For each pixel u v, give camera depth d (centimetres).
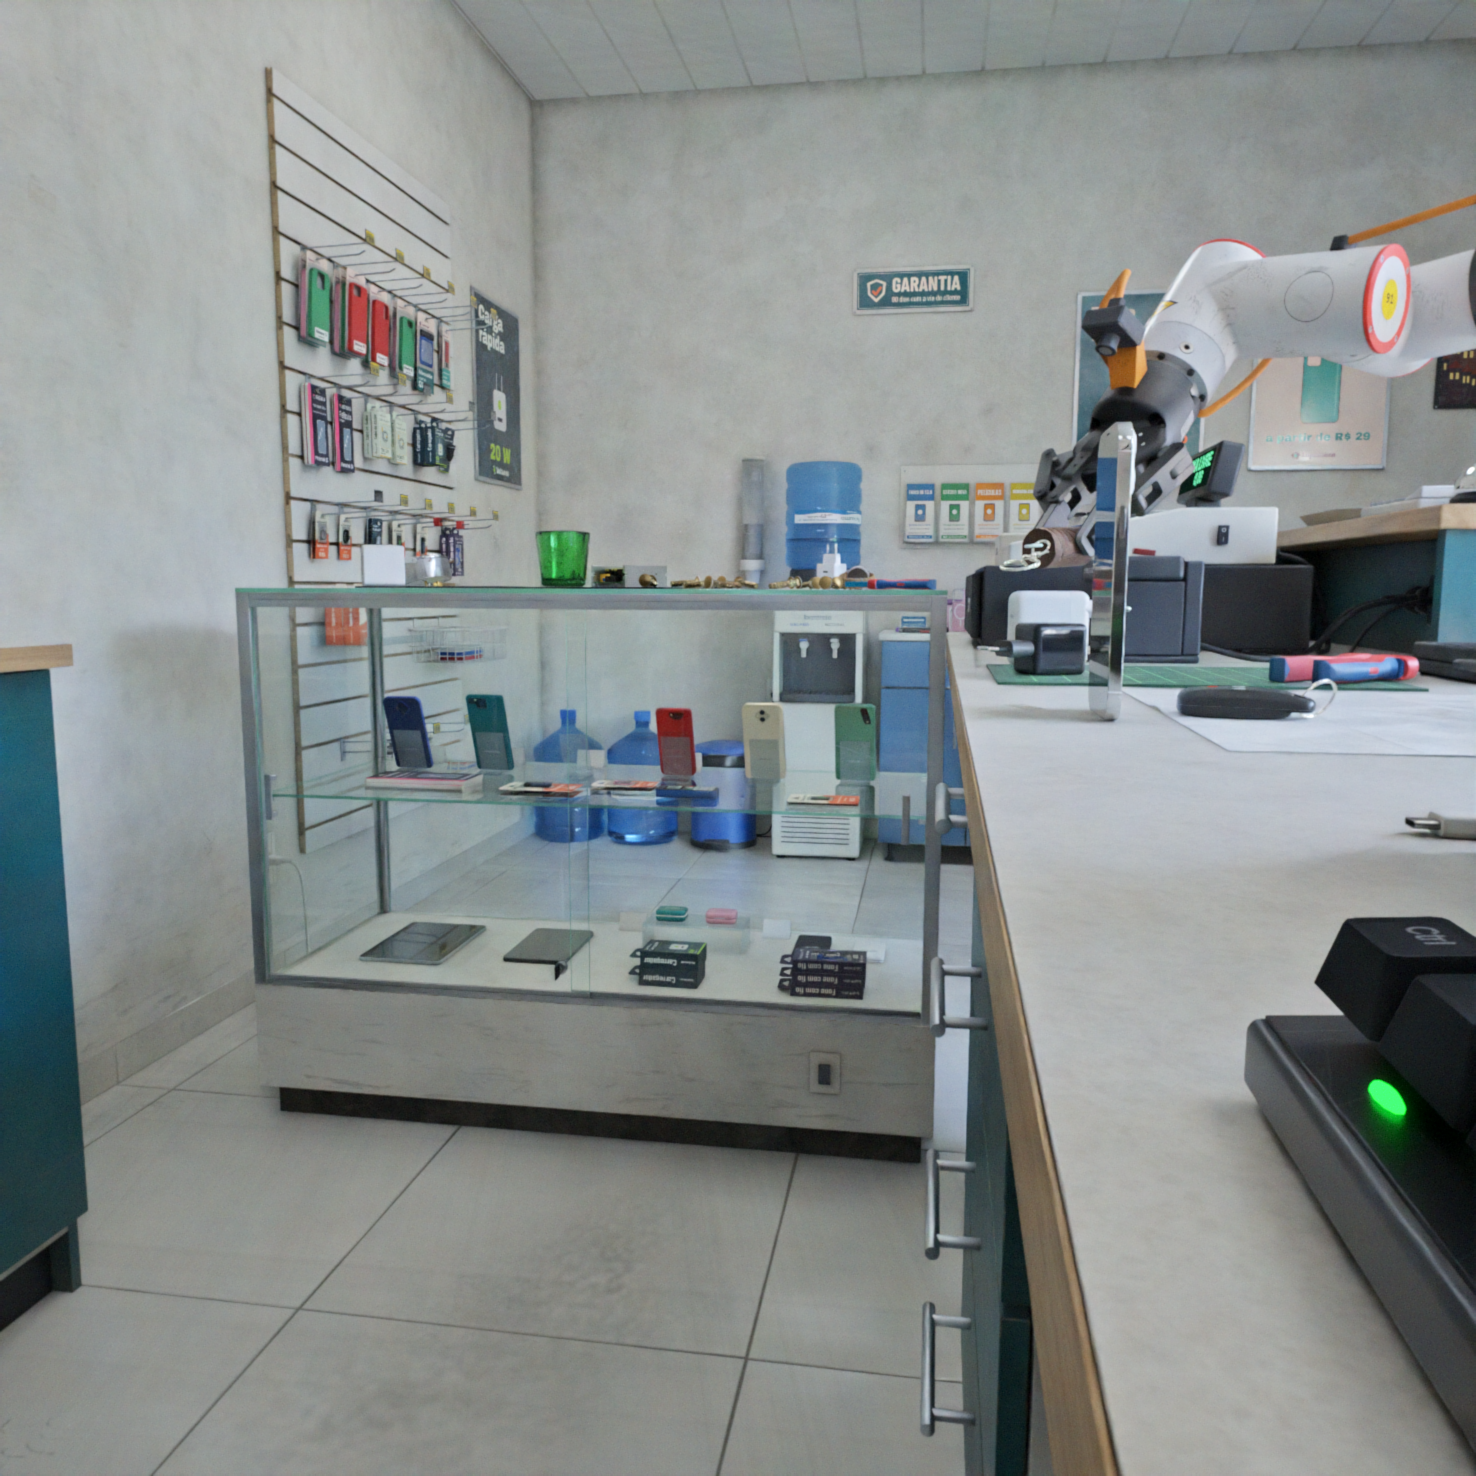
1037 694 82.0
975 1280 101.9
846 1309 158.5
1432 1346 10.4
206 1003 256.4
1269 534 136.1
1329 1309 12.0
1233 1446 10.1
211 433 253.4
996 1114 78.1
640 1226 178.8
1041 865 31.3
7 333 197.5
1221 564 137.5
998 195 420.1
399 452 331.6
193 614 248.8
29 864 149.0
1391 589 142.6
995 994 27.5
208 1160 198.9
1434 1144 12.6
